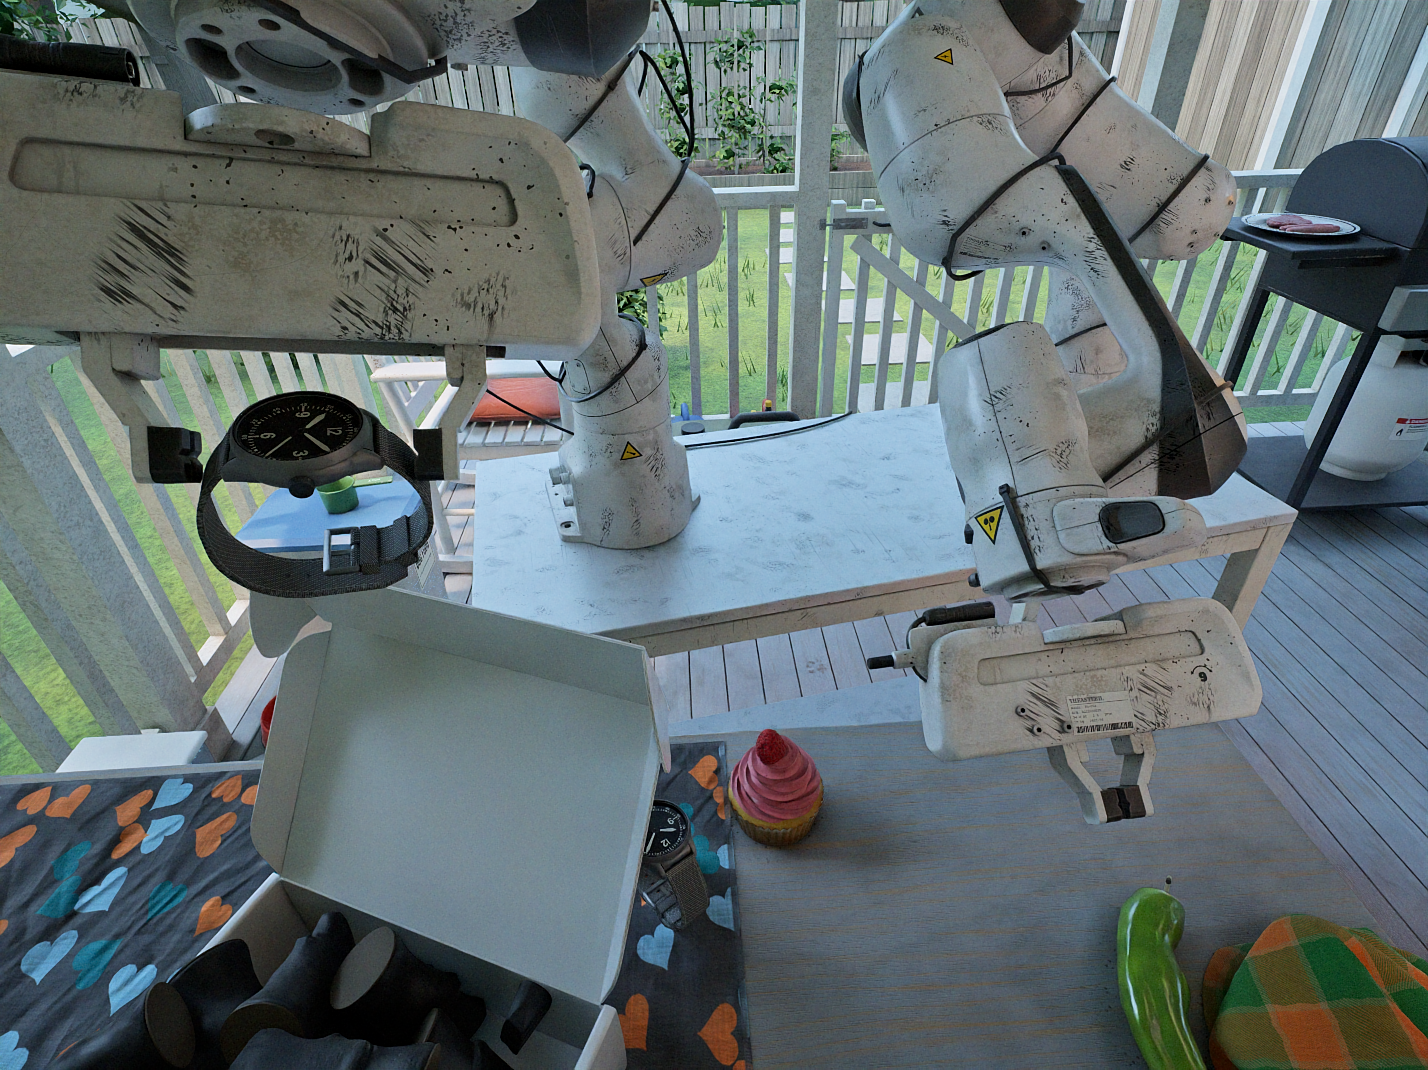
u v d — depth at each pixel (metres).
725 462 1.072
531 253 0.266
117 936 0.480
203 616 1.793
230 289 0.241
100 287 0.231
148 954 0.470
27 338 0.243
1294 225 1.999
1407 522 2.421
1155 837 0.524
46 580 1.383
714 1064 0.414
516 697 0.405
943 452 1.083
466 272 0.260
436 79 7.675
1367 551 2.295
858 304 2.560
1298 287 2.214
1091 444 0.531
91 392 1.482
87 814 0.556
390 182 0.255
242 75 0.262
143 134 0.233
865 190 6.725
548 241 0.267
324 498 1.751
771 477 1.034
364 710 0.432
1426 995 0.413
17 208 0.225
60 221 0.228
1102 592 2.159
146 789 0.574
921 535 0.910
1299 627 2.021
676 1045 0.422
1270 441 2.638
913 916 0.481
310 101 0.279
